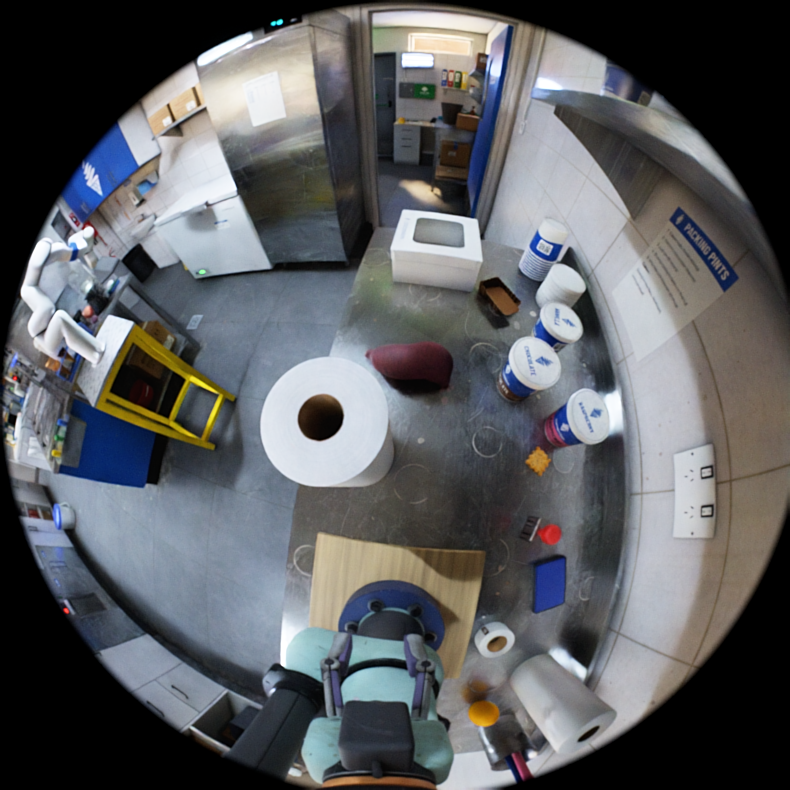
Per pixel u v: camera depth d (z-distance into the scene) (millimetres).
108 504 1038
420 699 60
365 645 177
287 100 500
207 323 1638
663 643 105
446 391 473
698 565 129
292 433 209
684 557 163
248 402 1404
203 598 930
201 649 751
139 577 872
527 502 401
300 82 413
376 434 210
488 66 662
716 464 157
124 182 765
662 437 288
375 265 595
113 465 775
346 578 342
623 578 276
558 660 265
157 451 1186
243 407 1392
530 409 463
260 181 966
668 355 283
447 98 1804
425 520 392
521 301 563
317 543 361
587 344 526
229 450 1294
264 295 1718
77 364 518
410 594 298
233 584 1003
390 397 468
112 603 572
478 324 531
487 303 554
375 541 378
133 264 1665
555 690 163
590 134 182
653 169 168
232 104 419
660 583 186
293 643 163
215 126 511
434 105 1962
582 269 539
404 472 421
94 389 469
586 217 490
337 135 854
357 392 223
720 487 140
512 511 396
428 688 69
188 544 1056
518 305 530
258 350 1535
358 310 539
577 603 317
